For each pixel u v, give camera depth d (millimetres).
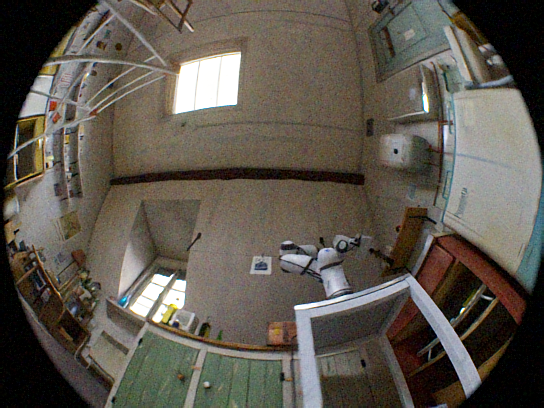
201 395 286
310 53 1376
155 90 1482
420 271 428
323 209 1675
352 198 1754
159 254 2026
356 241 1016
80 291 569
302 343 268
